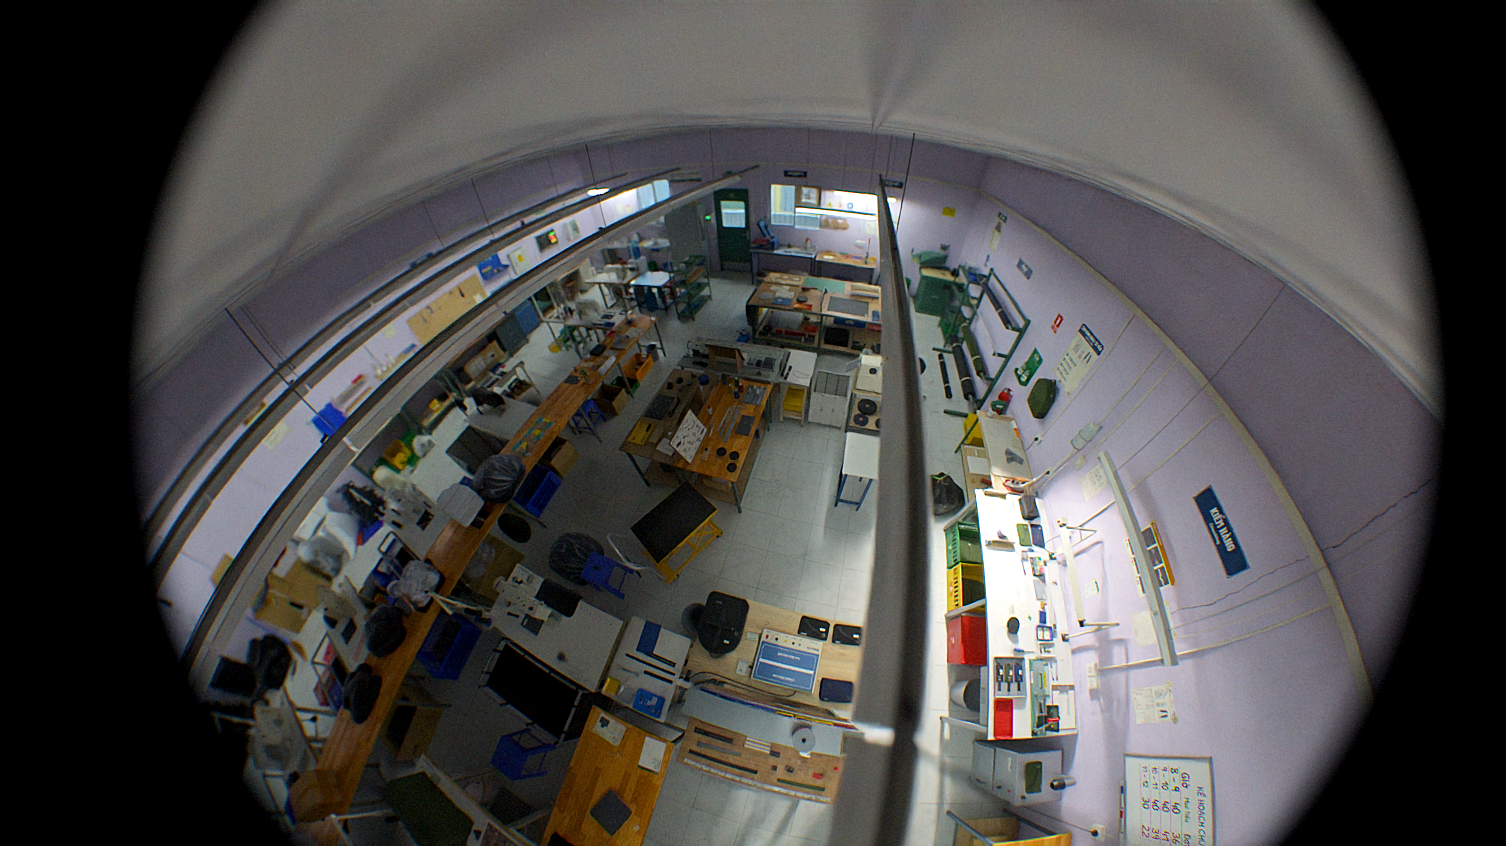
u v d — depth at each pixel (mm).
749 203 6341
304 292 1744
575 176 6212
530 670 1917
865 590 2784
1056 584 1940
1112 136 175
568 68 131
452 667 1734
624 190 4587
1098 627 1431
